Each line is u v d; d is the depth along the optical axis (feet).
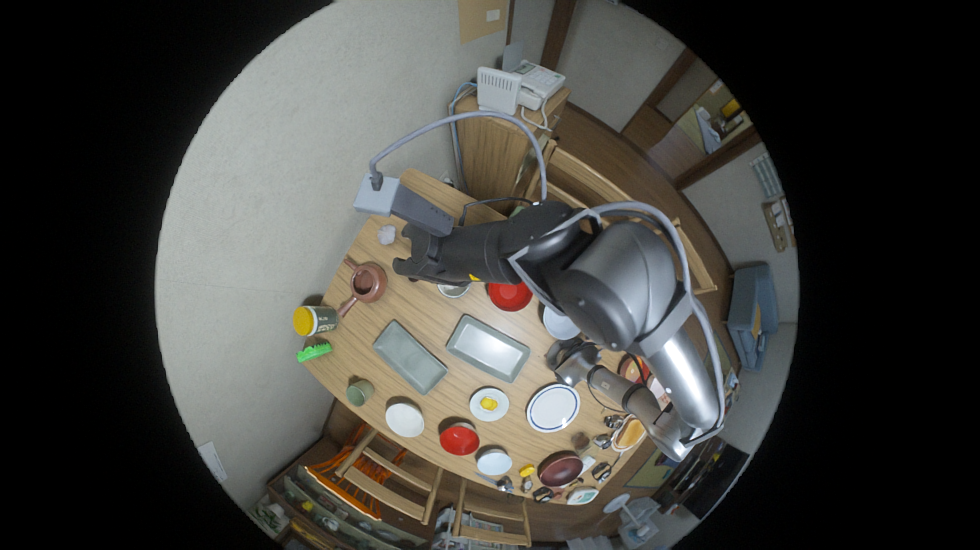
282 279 1.420
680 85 2.366
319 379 1.906
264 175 0.754
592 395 1.894
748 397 2.483
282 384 1.890
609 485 3.906
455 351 1.894
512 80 1.322
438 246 0.827
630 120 3.590
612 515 3.750
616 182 4.404
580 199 4.367
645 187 4.408
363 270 1.878
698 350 4.135
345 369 1.915
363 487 1.542
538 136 2.210
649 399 0.672
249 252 0.932
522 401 1.898
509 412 1.892
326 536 1.119
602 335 0.364
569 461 1.815
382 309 1.950
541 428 1.817
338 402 4.115
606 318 0.323
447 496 3.953
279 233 1.166
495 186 3.292
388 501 1.546
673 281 0.320
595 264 0.360
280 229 1.157
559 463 1.818
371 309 1.950
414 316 1.946
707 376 0.280
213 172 0.327
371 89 1.023
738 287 3.491
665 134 4.587
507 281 0.658
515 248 0.516
